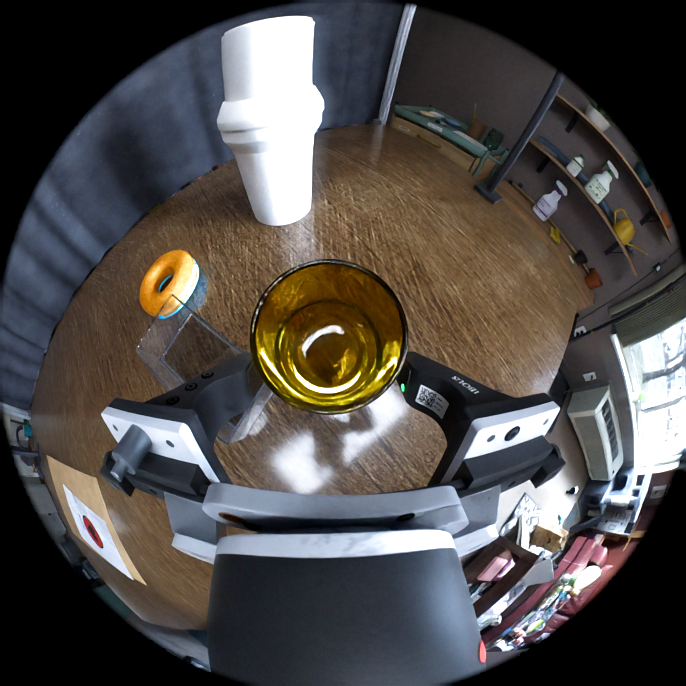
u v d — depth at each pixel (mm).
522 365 263
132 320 227
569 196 506
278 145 156
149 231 269
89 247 199
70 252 156
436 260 291
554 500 915
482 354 260
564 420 1087
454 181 365
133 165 167
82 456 151
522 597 346
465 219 328
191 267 223
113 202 189
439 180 357
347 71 223
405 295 270
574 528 760
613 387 738
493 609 336
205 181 309
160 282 230
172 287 207
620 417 694
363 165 344
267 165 180
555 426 1069
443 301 274
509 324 278
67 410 164
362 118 402
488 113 493
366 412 230
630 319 459
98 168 97
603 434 746
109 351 210
